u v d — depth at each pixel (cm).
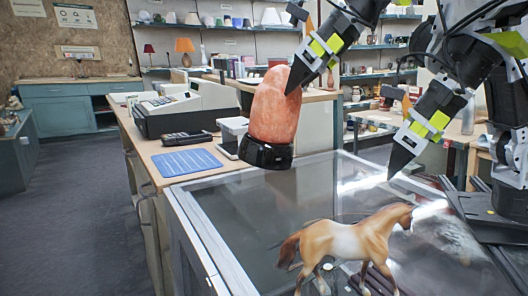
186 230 79.2
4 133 335.0
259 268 128.8
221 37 640.5
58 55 535.5
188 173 110.0
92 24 549.0
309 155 129.0
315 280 126.6
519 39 44.5
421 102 51.3
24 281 219.3
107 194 332.0
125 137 292.0
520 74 63.8
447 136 216.0
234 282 61.2
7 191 340.0
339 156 132.3
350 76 424.8
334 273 143.3
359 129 448.8
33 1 513.9
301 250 51.3
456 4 46.7
